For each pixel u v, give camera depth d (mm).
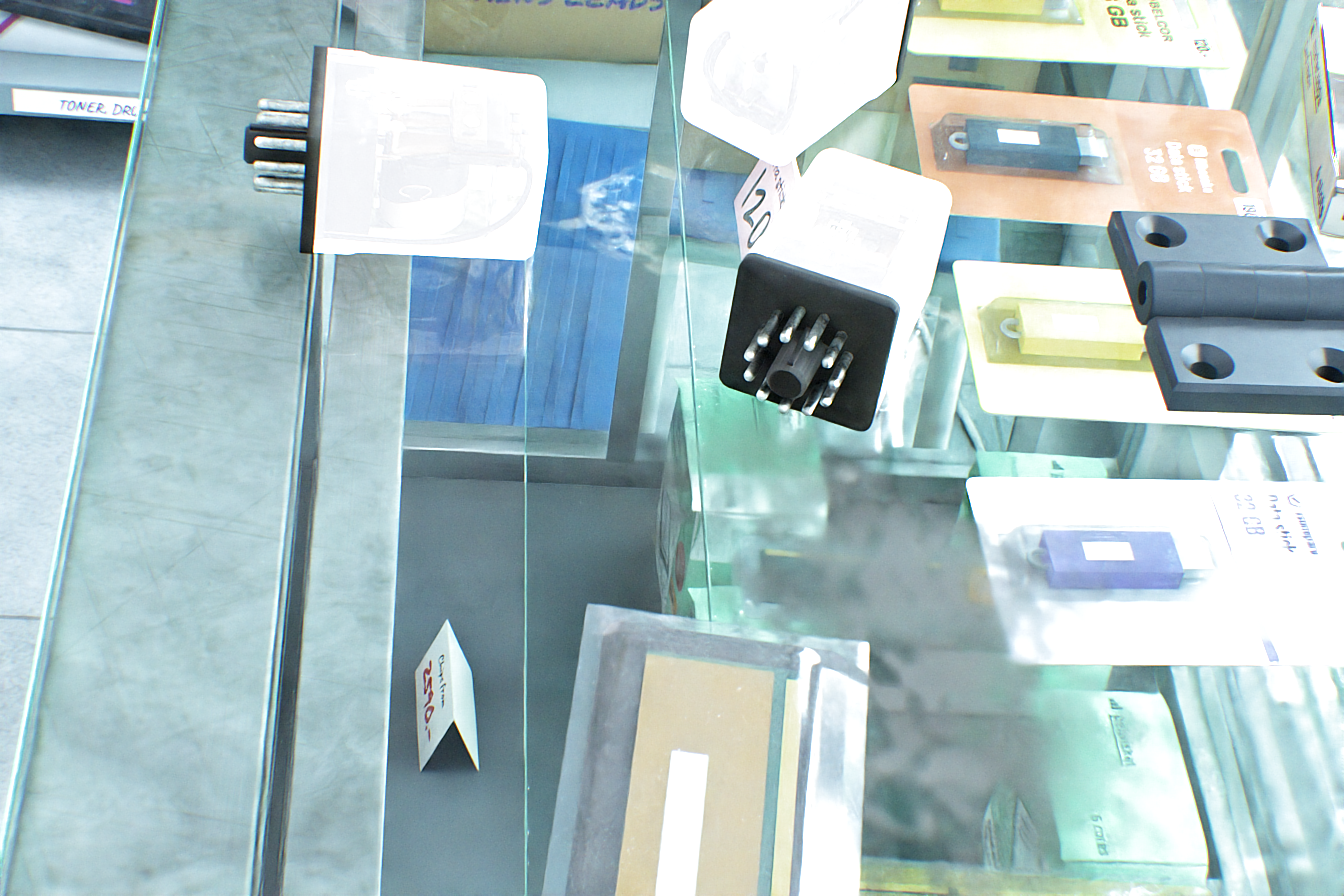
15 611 1743
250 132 571
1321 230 622
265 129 571
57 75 1997
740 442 546
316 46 576
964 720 495
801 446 547
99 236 2045
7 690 1692
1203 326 582
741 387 557
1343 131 628
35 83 1986
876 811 476
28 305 1975
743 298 542
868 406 548
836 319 537
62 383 1915
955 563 526
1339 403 573
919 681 501
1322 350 582
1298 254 607
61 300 1983
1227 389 568
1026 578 526
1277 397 570
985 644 510
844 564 522
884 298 532
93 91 1989
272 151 571
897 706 496
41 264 2012
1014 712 498
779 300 539
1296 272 589
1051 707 500
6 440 1863
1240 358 575
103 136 2141
